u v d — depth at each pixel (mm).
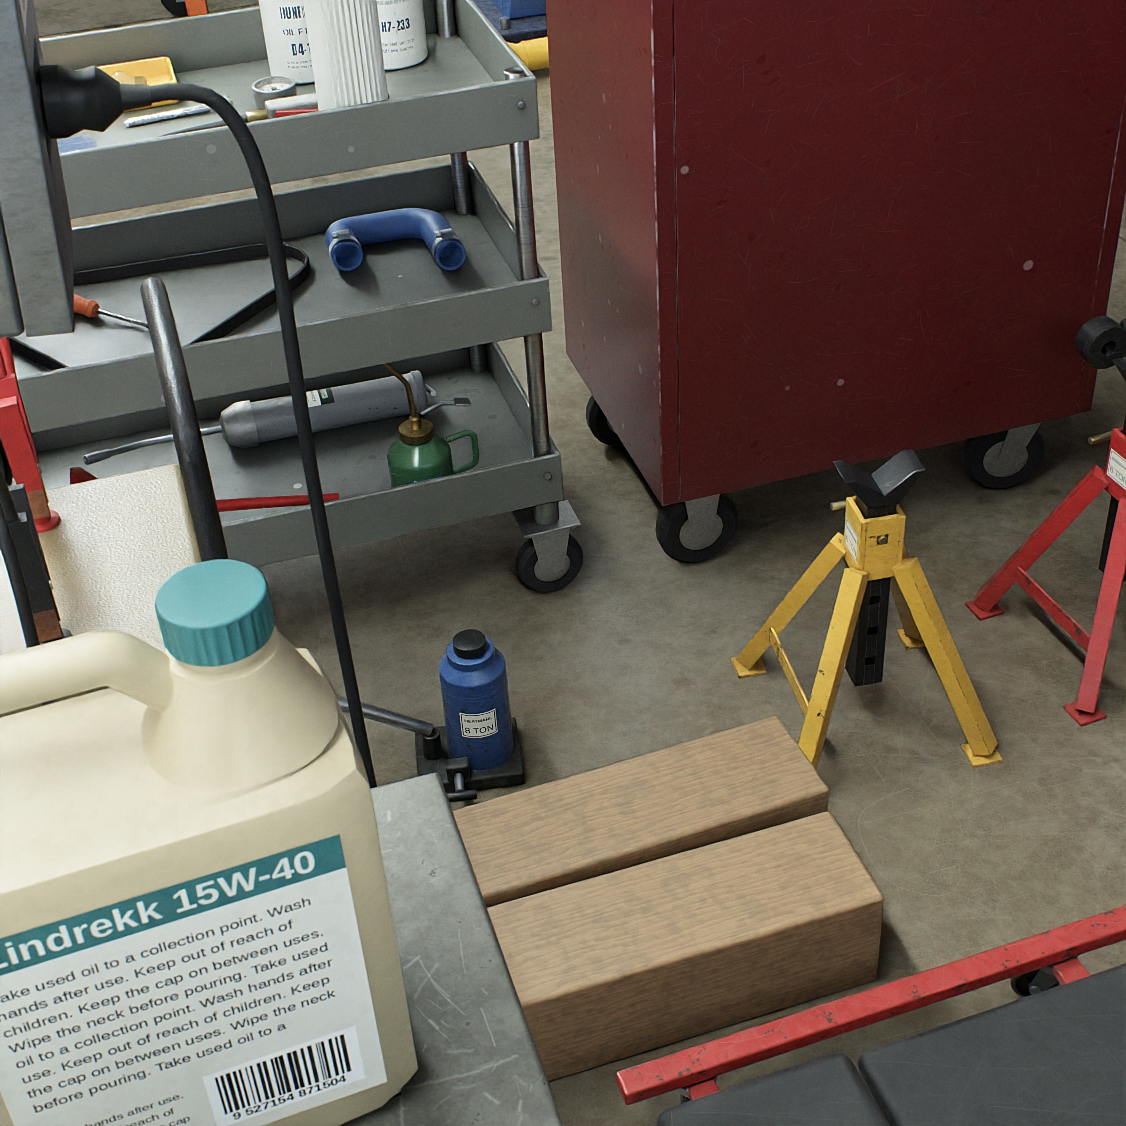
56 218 803
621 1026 1763
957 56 2083
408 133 1976
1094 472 2171
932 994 1734
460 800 2085
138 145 1889
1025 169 2210
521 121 2010
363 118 1950
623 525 2582
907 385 2359
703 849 1848
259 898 671
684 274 2145
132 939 658
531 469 2306
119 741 681
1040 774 2109
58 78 800
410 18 2186
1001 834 2031
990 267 2284
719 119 2035
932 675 2268
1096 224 2297
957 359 2359
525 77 1985
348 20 1901
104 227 2344
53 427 2056
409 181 2440
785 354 2265
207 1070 716
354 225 2368
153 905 652
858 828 2051
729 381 2263
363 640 2390
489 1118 778
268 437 2471
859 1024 1720
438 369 2635
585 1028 1745
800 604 2165
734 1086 1625
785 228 2151
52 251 796
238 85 2204
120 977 667
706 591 2440
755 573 2469
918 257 2239
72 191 1897
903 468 1989
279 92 2103
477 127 1998
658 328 2181
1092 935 1782
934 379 2367
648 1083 1662
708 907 1781
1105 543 2227
